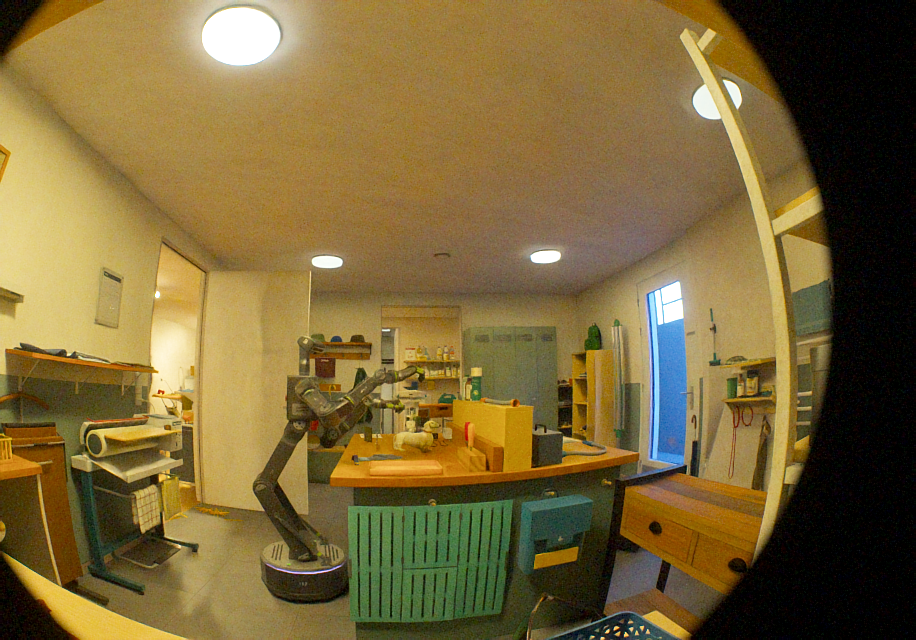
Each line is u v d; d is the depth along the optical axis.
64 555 1.201
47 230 1.541
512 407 1.590
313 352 2.238
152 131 1.821
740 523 0.669
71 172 1.681
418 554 1.467
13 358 1.288
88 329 1.956
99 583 1.422
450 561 1.459
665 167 2.030
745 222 2.093
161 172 2.271
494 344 5.081
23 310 1.379
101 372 2.071
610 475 1.538
